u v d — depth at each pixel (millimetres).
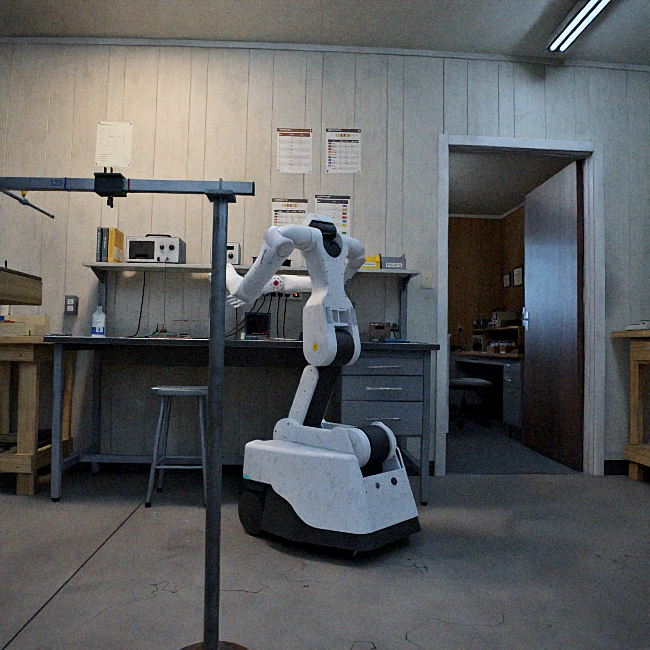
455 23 3225
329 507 2063
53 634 1462
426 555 2118
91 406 3363
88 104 3429
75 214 3400
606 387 3528
